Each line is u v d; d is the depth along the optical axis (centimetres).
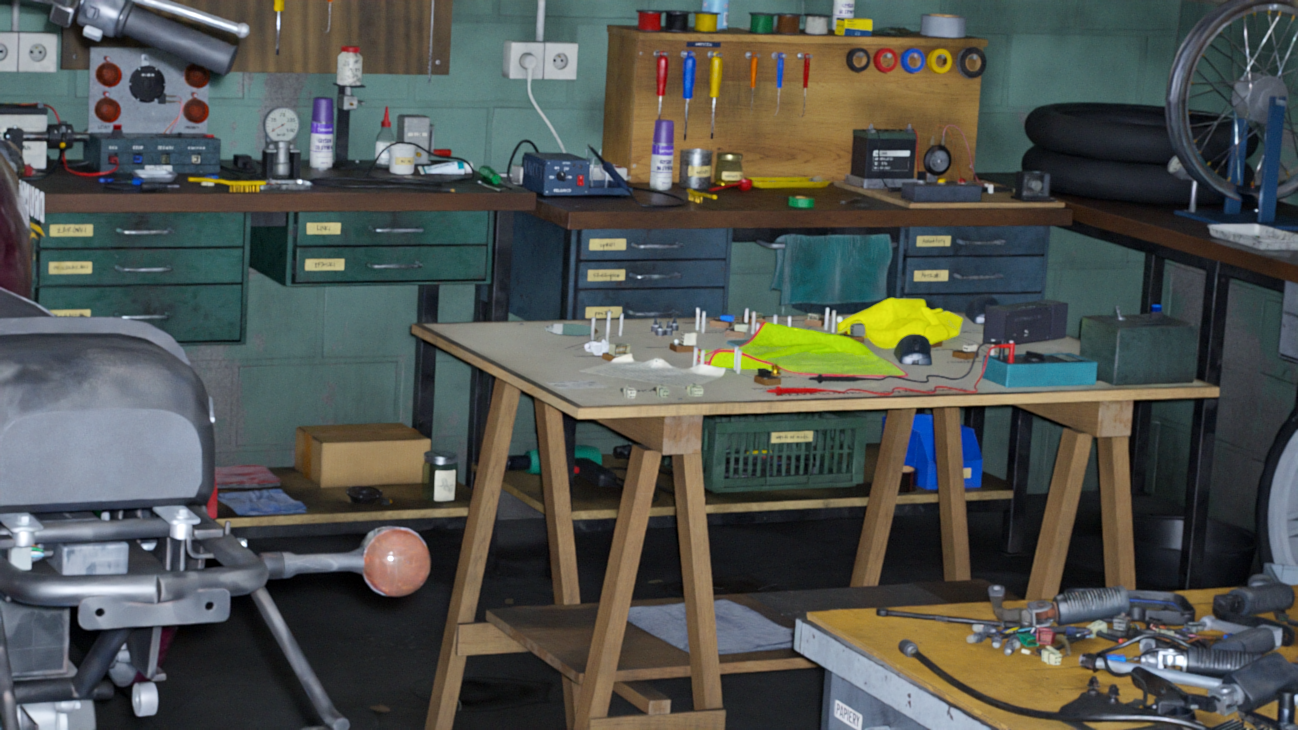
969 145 795.6
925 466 768.9
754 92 767.9
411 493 733.2
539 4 757.7
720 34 759.9
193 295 684.5
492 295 716.0
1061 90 824.6
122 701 617.6
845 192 764.2
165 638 277.2
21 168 350.3
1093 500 841.2
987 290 757.5
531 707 629.4
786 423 755.0
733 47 763.3
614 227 710.1
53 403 238.8
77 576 226.8
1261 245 708.1
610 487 751.1
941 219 744.7
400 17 744.0
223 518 699.3
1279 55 796.5
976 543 786.2
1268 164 744.3
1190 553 737.1
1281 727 381.6
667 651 562.3
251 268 742.3
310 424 755.8
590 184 740.9
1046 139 785.8
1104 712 385.4
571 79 767.0
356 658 655.9
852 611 429.5
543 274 726.2
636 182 759.5
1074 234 834.7
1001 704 386.9
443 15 748.3
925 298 750.8
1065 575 759.7
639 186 753.0
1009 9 813.7
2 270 297.9
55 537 246.3
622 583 534.0
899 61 782.8
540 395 532.1
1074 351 597.0
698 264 724.3
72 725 298.9
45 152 700.1
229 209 680.7
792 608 595.2
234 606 689.6
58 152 718.2
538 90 763.9
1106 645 420.1
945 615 427.0
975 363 578.7
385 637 672.6
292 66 735.4
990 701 388.6
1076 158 781.9
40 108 697.8
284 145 702.9
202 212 681.9
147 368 244.2
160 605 228.2
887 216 738.6
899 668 404.7
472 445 767.8
